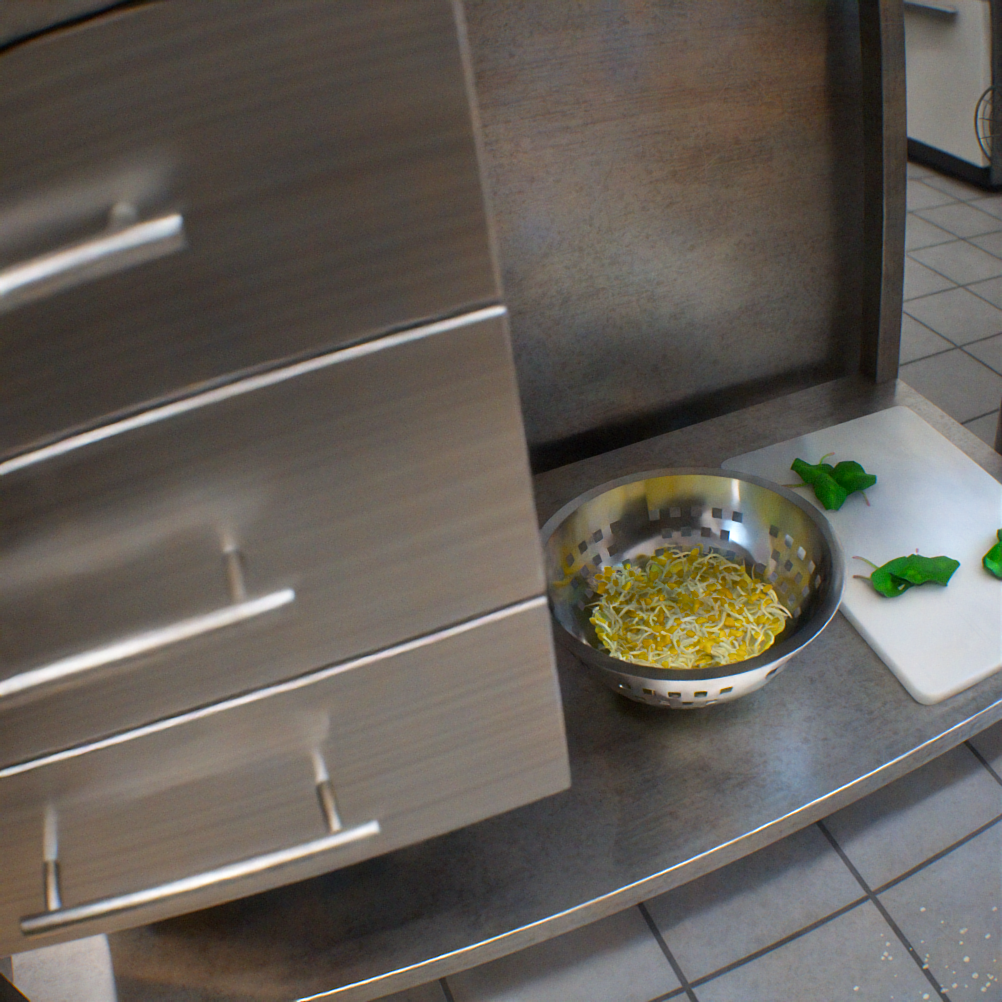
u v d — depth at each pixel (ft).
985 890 2.616
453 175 1.130
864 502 3.213
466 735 1.637
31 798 1.393
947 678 2.526
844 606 2.842
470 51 2.867
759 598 2.792
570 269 3.407
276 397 1.204
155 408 1.166
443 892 2.292
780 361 3.949
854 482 3.231
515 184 3.167
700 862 2.285
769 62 3.210
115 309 1.068
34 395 1.082
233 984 2.111
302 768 1.551
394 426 1.284
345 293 1.164
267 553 1.317
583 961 2.708
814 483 3.281
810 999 2.463
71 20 2.373
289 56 0.986
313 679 1.463
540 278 3.386
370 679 1.498
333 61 1.007
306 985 2.100
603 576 2.887
